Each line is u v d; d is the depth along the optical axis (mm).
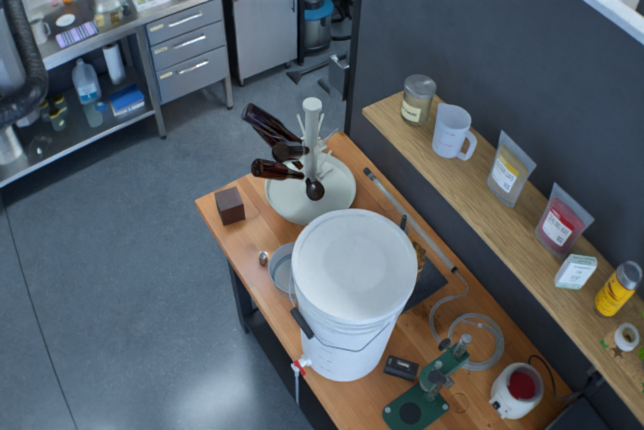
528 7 1130
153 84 3075
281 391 2446
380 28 1681
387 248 1317
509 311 1703
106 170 3255
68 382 2419
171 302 2715
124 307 2686
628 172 1069
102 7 2719
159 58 2952
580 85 1096
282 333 1654
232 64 3622
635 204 1083
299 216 1922
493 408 1504
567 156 1223
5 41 183
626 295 1038
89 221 3014
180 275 2814
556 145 1241
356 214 1371
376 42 1736
